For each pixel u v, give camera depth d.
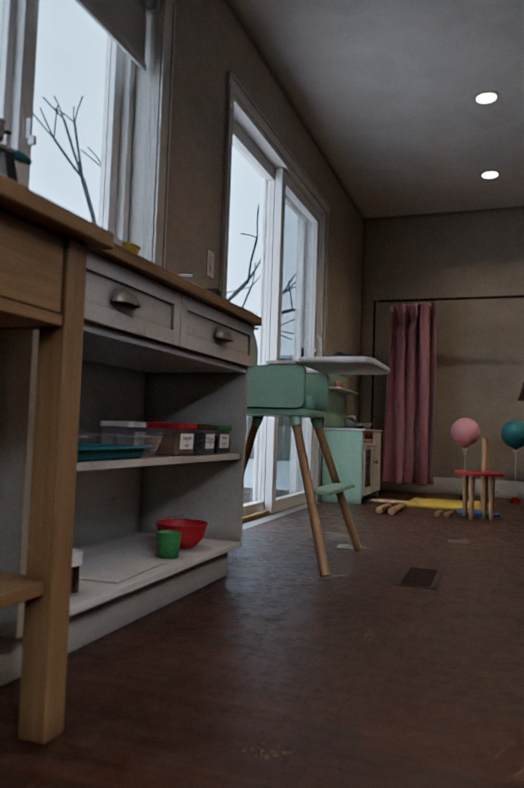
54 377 1.044
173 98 2.599
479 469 5.651
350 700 1.218
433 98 3.908
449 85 3.758
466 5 3.058
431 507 4.537
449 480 5.715
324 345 4.794
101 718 1.108
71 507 1.064
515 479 5.167
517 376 5.598
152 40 2.514
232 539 2.217
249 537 3.040
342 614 1.796
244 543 2.874
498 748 1.049
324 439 2.666
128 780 0.916
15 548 1.204
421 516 4.062
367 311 6.061
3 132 1.036
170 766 0.958
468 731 1.106
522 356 5.595
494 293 5.703
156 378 2.351
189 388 2.306
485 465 4.488
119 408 2.208
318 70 3.648
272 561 2.496
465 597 2.035
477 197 5.488
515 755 1.027
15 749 0.993
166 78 2.517
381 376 5.980
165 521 2.111
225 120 3.083
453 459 5.727
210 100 2.924
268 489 3.863
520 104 3.943
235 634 1.588
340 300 5.301
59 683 1.041
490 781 0.947
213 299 1.871
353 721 1.129
